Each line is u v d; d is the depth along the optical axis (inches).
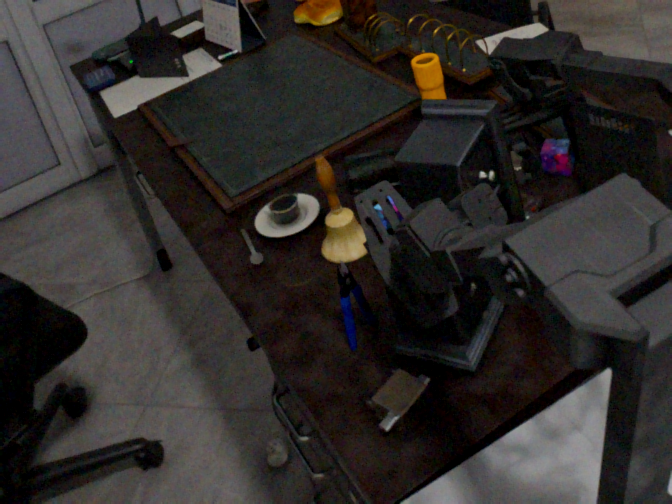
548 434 32.50
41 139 125.98
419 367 37.77
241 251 50.19
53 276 106.91
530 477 31.04
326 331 41.67
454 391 35.96
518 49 43.98
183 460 73.21
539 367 35.86
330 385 38.29
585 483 30.21
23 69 122.11
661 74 37.79
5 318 67.71
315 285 45.25
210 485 69.93
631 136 40.62
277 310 44.22
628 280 16.01
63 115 125.73
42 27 122.34
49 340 62.92
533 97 45.22
